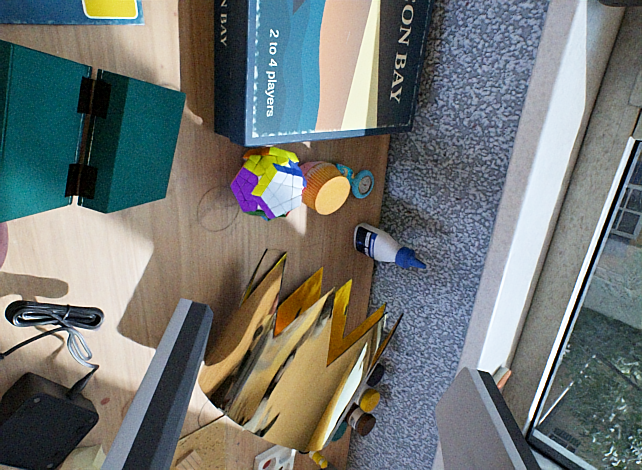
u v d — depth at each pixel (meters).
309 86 0.445
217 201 0.492
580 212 0.576
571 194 0.579
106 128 0.307
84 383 0.422
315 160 0.573
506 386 0.724
